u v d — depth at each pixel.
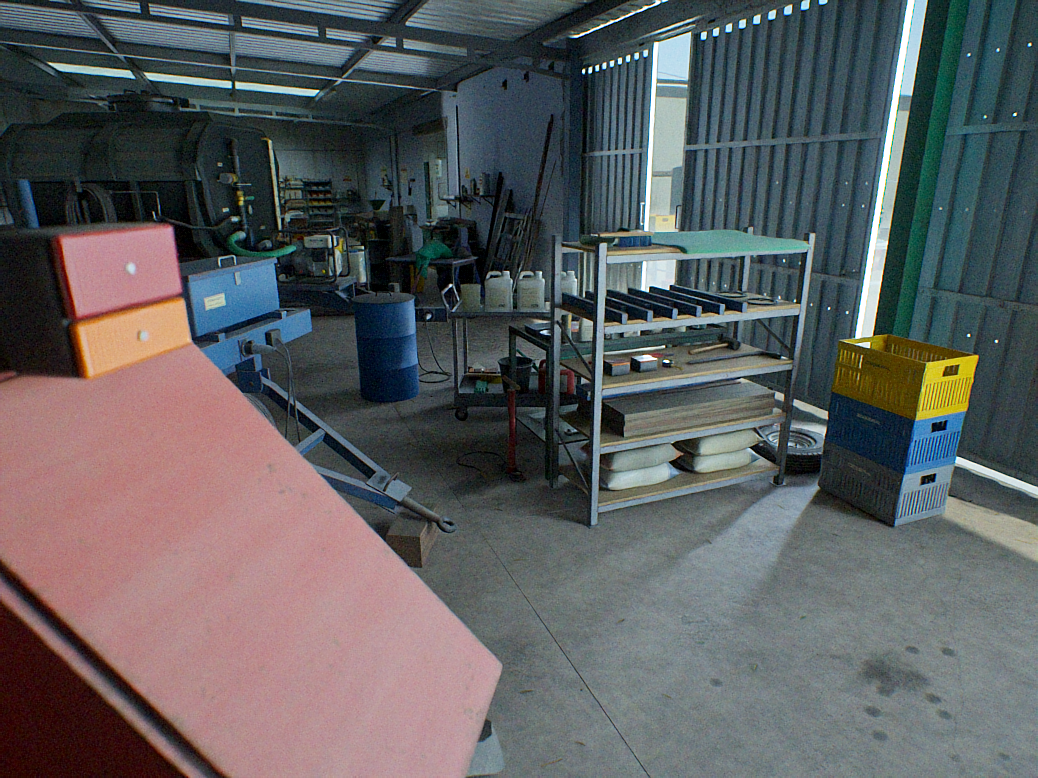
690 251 3.022
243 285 2.957
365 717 0.493
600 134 7.260
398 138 15.082
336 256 5.386
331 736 0.462
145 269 0.474
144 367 0.545
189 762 0.392
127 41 8.918
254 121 18.076
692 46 5.611
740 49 5.187
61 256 0.409
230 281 2.866
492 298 4.501
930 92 3.585
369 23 6.412
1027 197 3.490
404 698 0.531
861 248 4.363
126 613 0.410
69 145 4.990
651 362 3.324
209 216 5.064
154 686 0.396
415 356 5.291
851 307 4.493
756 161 5.165
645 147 6.500
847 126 4.376
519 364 4.867
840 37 4.342
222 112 13.870
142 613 0.418
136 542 0.444
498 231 9.332
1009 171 3.555
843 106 4.360
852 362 3.565
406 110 14.101
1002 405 3.762
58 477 0.432
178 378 0.566
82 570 0.407
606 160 7.210
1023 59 3.427
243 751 0.411
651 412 3.327
